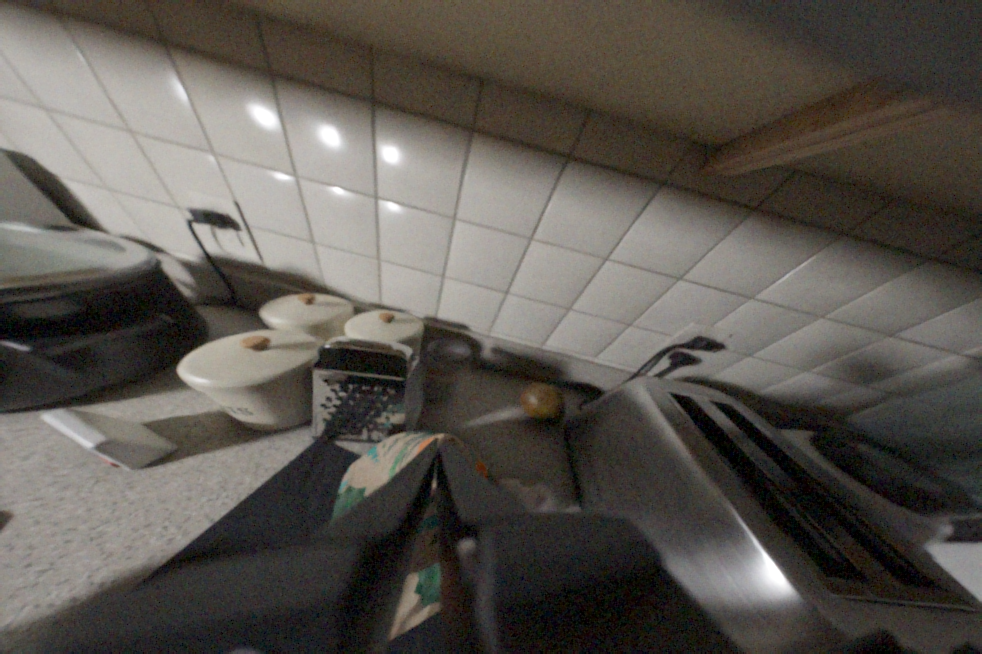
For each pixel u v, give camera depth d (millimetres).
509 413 363
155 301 249
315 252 352
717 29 105
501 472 277
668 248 271
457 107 215
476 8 129
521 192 255
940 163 151
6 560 149
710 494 155
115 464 188
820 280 270
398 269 349
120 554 162
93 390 235
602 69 149
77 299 197
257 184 293
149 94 244
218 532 181
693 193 233
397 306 403
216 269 375
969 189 169
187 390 274
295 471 228
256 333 240
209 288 417
